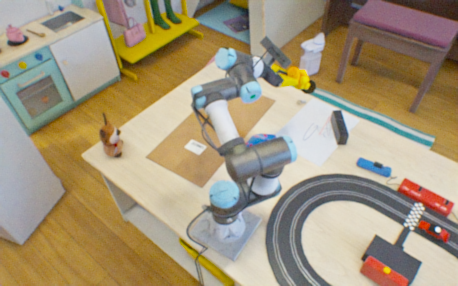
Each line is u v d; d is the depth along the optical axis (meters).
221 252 1.118
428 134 2.189
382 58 2.750
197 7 3.280
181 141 1.456
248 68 0.940
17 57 1.966
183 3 2.880
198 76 1.753
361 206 1.234
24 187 1.690
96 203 1.919
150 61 2.797
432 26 2.061
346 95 2.467
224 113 0.879
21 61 2.006
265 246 1.143
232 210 1.037
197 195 1.281
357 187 1.278
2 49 2.018
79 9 2.317
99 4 2.299
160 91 2.545
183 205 1.254
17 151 1.599
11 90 2.025
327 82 2.568
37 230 1.818
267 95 1.644
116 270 1.667
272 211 1.220
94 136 2.259
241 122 1.523
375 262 1.022
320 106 1.583
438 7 2.626
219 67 0.965
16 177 1.630
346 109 2.359
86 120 2.360
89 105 2.461
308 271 1.077
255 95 0.927
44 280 1.643
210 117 0.894
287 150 0.848
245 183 1.053
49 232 1.809
